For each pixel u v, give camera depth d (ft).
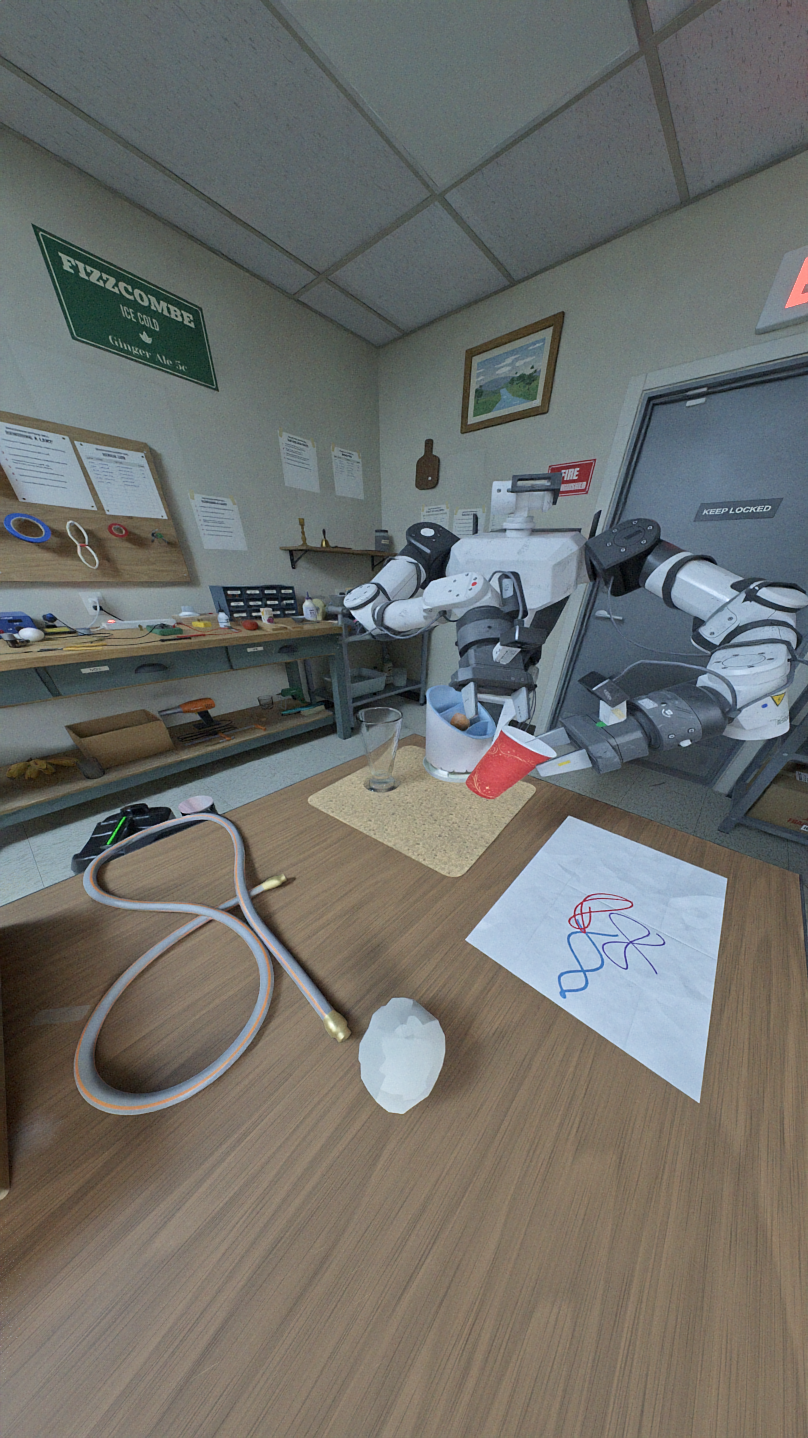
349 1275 0.655
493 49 2.698
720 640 1.877
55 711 5.302
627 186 3.646
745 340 3.936
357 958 1.189
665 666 5.973
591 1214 0.725
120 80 2.965
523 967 1.177
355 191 3.777
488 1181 0.761
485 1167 0.778
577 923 1.332
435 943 1.245
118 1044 0.958
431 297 5.199
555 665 6.868
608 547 2.195
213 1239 0.685
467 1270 0.663
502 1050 0.971
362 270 4.770
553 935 1.285
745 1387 0.574
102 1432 0.531
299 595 7.311
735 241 3.711
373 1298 0.635
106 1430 0.532
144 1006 1.042
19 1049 0.943
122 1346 0.589
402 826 1.797
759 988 1.138
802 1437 0.541
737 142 3.252
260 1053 0.950
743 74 2.815
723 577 1.895
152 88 3.009
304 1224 0.704
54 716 5.317
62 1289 0.634
